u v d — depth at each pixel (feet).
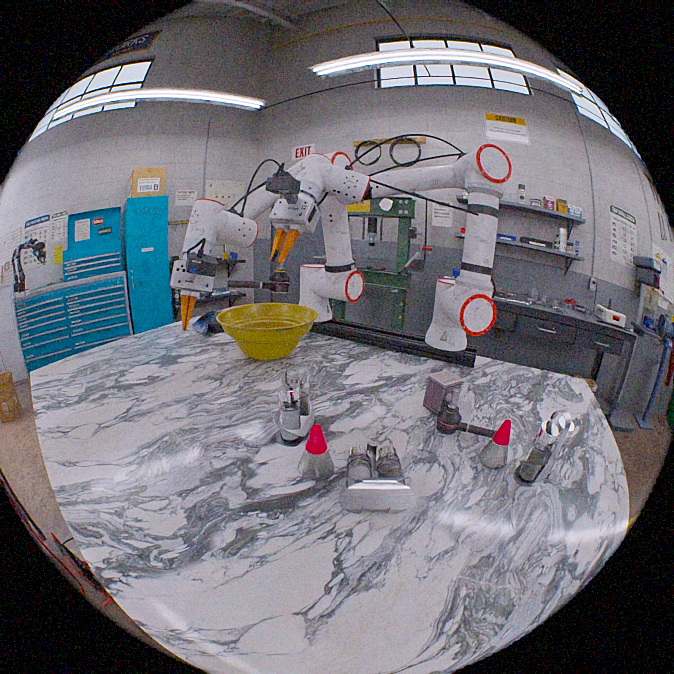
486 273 2.233
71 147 5.123
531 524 0.934
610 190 4.427
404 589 0.761
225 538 0.979
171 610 0.530
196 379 2.389
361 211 7.828
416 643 0.477
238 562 0.868
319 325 3.683
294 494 1.292
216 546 0.927
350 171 2.181
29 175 3.903
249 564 0.868
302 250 10.978
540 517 0.956
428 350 3.020
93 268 6.612
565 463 1.285
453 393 1.719
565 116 4.337
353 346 3.335
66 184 5.719
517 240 6.963
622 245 4.774
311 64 8.187
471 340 8.553
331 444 1.695
